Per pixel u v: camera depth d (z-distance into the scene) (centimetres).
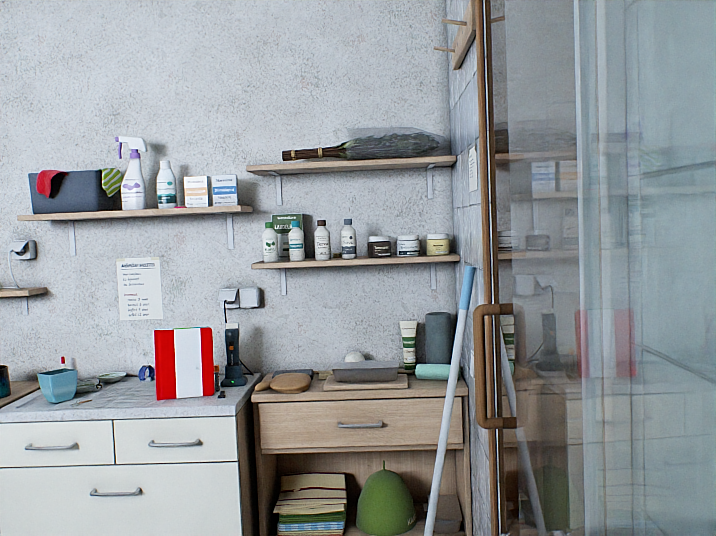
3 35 230.6
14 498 197.3
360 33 225.3
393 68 225.5
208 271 232.9
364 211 229.1
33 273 235.7
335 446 204.5
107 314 235.5
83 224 233.7
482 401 143.8
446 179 227.2
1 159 233.5
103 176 218.5
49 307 236.2
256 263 213.0
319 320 232.3
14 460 196.5
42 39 230.1
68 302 235.8
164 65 228.8
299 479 227.0
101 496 196.1
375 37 225.1
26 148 232.8
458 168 205.5
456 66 189.2
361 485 234.6
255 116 228.6
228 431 193.1
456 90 202.5
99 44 229.3
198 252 232.6
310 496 219.3
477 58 149.7
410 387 204.4
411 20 224.2
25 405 202.1
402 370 222.0
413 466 233.3
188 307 234.0
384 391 202.5
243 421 202.4
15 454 196.4
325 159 228.5
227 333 217.8
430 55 224.7
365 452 233.7
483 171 148.8
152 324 235.0
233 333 217.7
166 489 195.1
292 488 224.9
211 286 233.2
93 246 234.1
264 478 211.3
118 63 229.5
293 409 204.3
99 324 235.8
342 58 226.1
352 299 231.3
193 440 193.8
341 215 229.6
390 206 228.6
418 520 220.1
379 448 205.8
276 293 232.3
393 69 225.6
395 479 216.3
